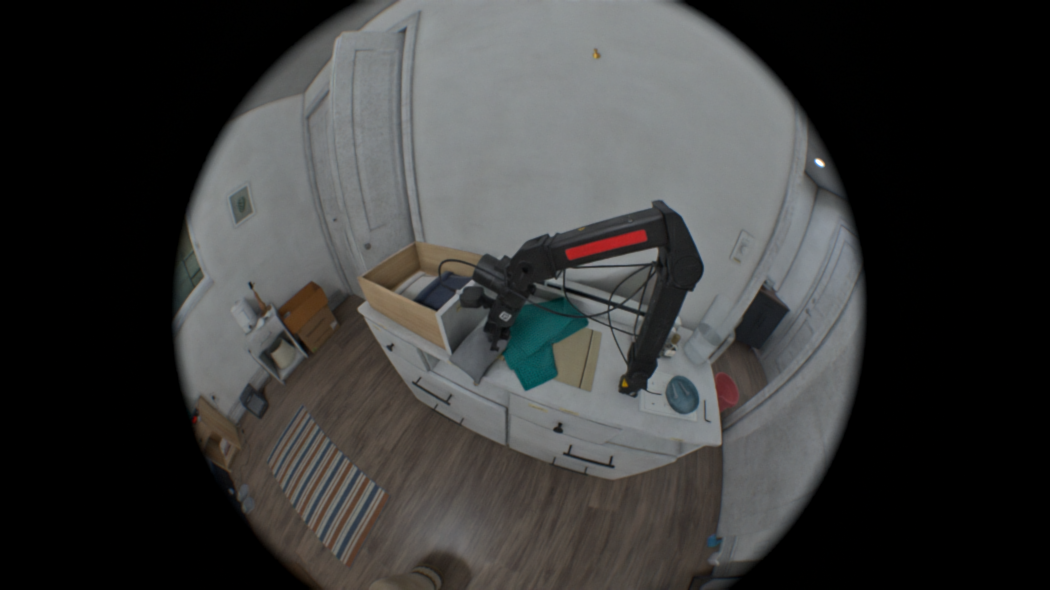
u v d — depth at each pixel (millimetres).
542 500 819
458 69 398
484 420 798
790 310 999
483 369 493
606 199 569
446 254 744
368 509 616
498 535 657
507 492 851
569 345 594
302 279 1340
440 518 693
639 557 464
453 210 813
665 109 307
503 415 657
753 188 290
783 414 430
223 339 489
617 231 257
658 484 806
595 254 291
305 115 583
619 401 464
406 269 784
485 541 624
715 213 418
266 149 445
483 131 556
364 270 858
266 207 724
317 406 1003
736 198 348
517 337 584
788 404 418
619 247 270
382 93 436
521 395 495
